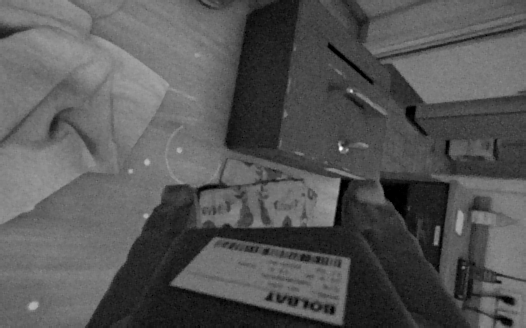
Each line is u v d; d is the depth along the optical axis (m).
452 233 1.320
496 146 3.976
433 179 1.795
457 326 0.071
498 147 4.078
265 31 0.362
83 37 0.247
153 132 0.316
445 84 2.528
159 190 0.324
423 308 0.077
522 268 1.443
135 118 0.299
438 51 2.090
